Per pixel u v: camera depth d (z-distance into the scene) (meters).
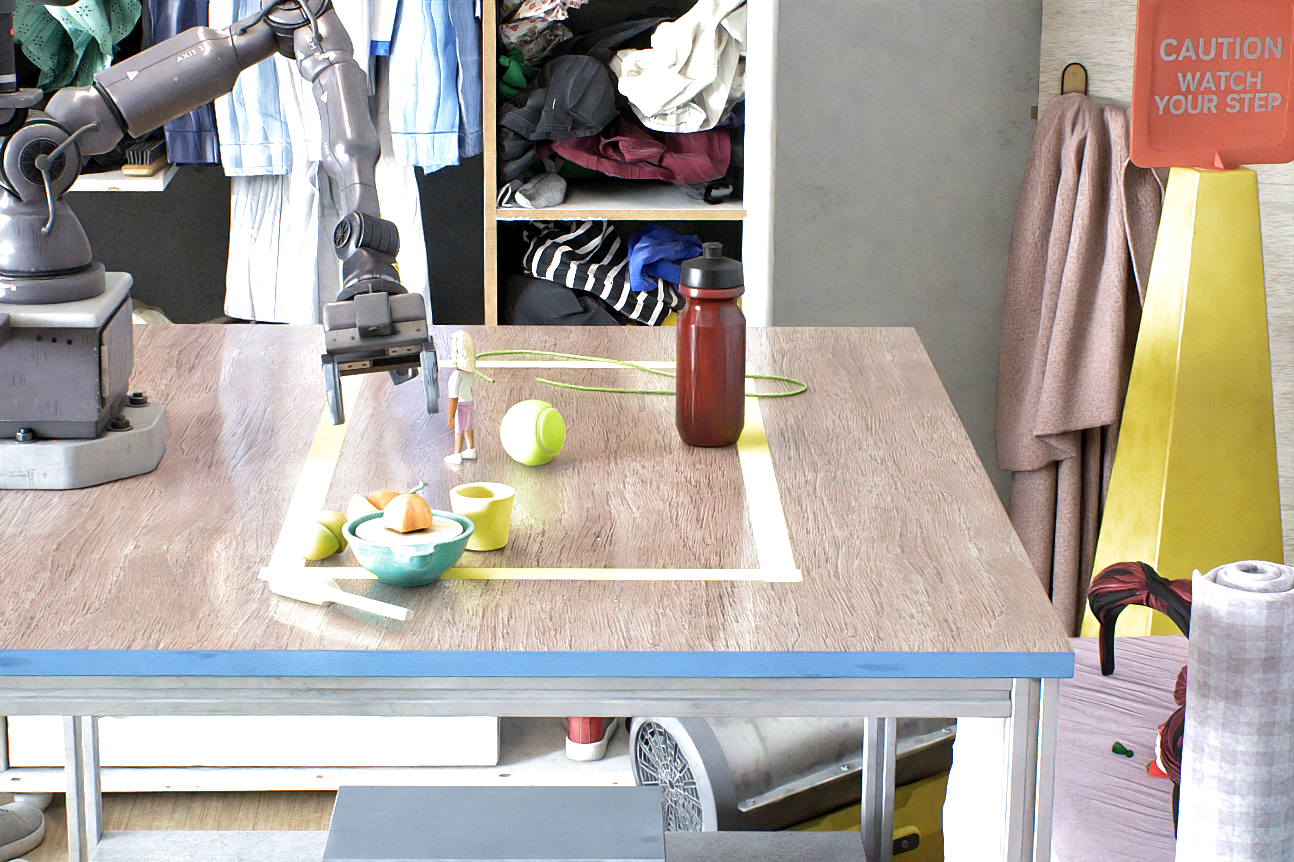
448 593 2.461
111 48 4.071
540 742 4.395
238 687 2.331
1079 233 4.353
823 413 3.085
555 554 2.574
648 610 2.420
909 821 3.969
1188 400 3.891
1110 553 4.066
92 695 2.340
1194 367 3.886
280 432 2.986
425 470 2.846
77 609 2.409
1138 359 4.002
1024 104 4.567
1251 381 3.910
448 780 4.265
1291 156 3.915
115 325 2.822
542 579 2.502
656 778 3.926
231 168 4.055
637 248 4.176
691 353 2.912
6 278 2.769
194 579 2.493
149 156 4.061
